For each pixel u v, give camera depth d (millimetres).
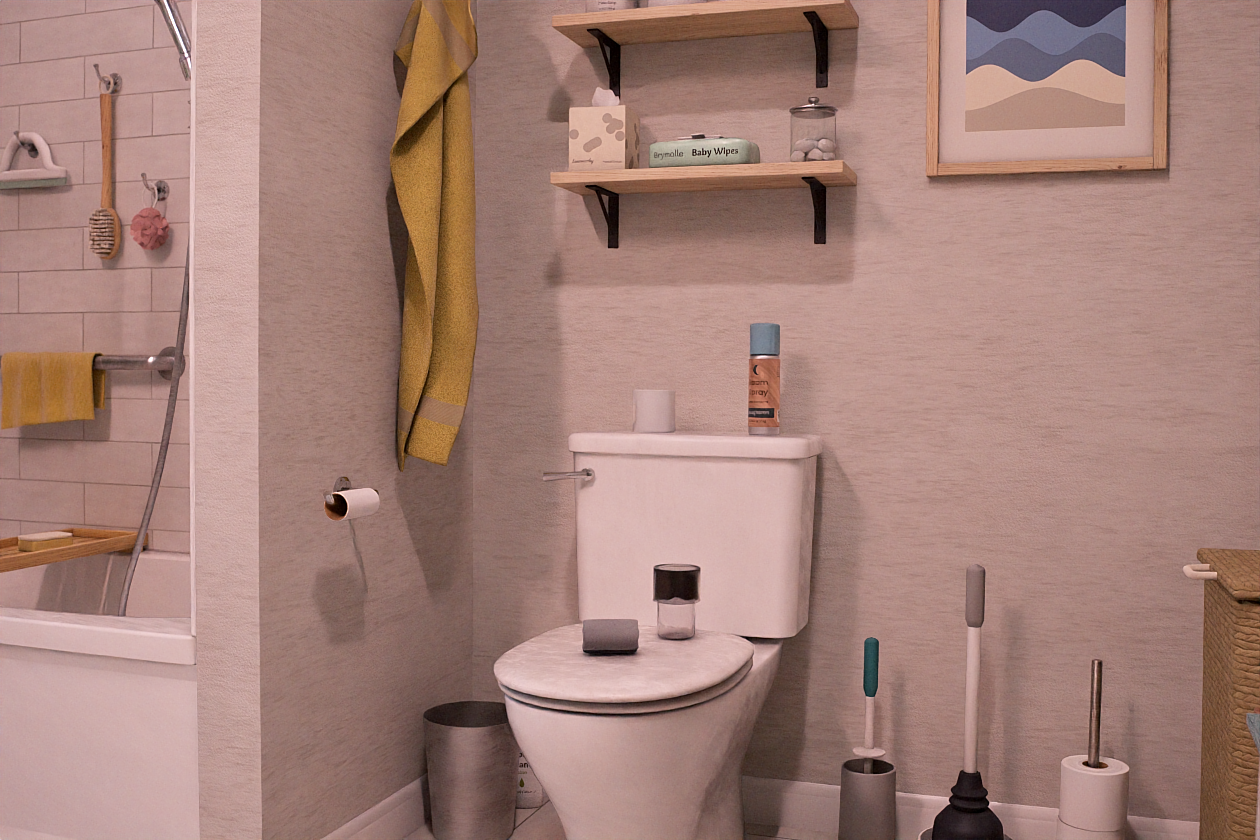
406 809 2368
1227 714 1747
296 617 2032
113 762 2058
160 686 2020
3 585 2966
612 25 2362
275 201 1951
